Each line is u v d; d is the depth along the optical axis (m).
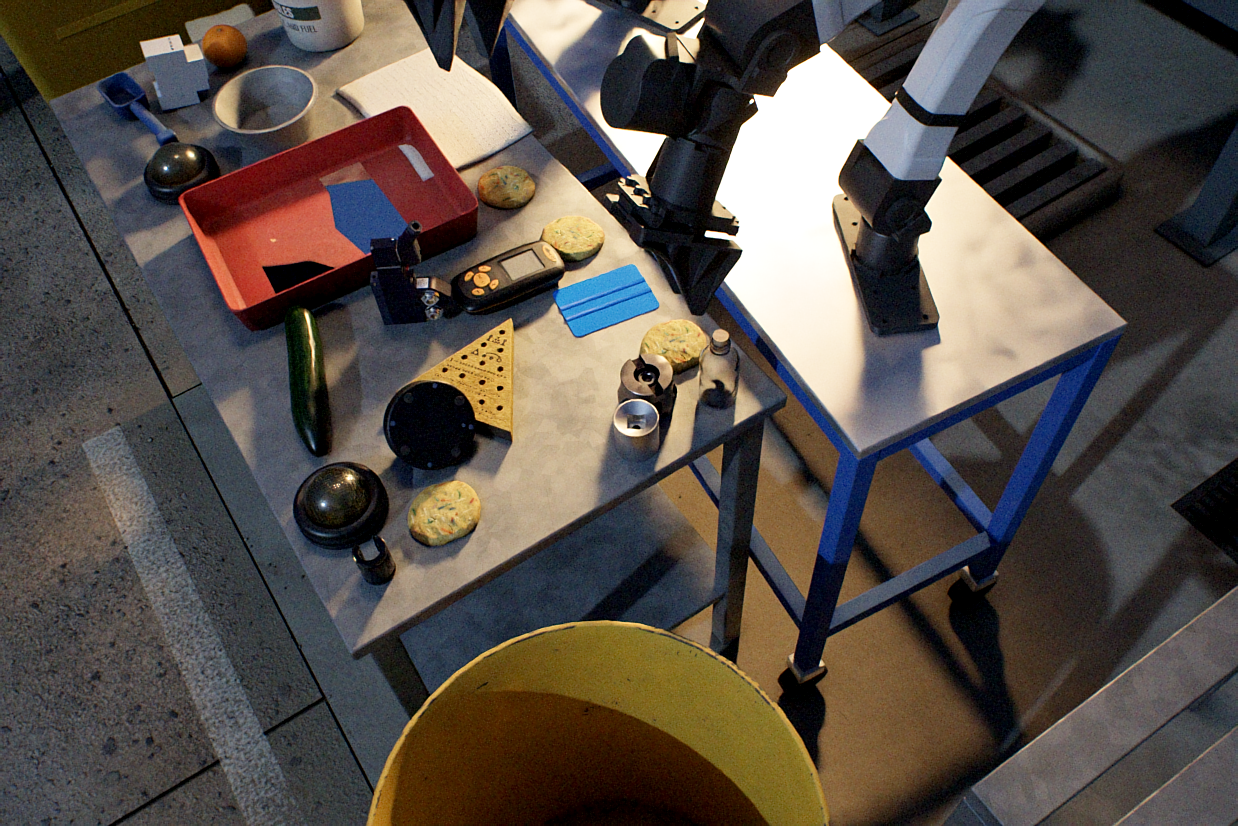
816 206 1.200
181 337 1.196
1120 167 2.024
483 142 1.345
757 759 1.039
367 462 1.081
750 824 1.213
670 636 0.971
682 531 1.512
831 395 1.048
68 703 1.613
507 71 1.651
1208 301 1.905
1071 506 1.687
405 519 1.039
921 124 0.964
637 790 1.397
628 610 1.448
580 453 1.069
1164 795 0.843
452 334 1.171
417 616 0.981
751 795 1.137
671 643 0.975
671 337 1.131
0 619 1.704
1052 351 1.061
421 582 0.998
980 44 0.910
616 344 1.147
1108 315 1.082
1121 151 2.139
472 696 0.999
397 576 1.003
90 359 2.010
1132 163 2.118
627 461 1.060
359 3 1.477
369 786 1.519
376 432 1.102
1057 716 1.498
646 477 1.048
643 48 0.807
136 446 1.884
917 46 2.266
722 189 1.226
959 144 2.083
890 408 1.035
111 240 2.194
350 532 1.005
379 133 1.331
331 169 1.329
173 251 1.277
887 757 1.482
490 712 1.051
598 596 1.463
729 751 1.103
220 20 1.880
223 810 1.504
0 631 1.691
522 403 1.110
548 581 1.482
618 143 1.284
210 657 1.640
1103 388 1.813
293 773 1.527
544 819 1.408
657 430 1.037
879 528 1.689
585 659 1.034
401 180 1.311
